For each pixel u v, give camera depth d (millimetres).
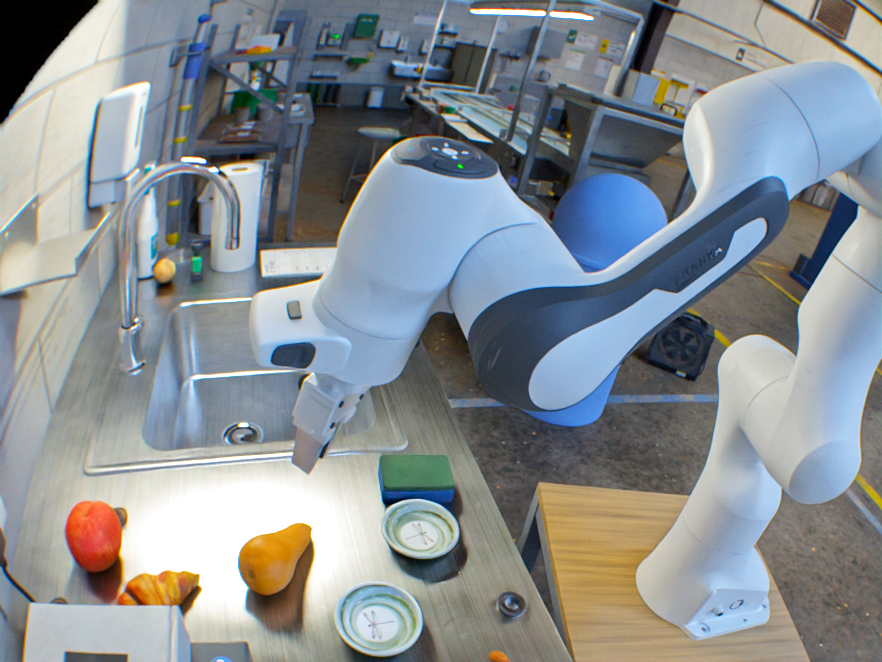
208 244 1993
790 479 614
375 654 574
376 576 675
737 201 367
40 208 482
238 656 456
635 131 2401
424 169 324
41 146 396
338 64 7509
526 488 2261
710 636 841
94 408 709
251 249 1130
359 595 631
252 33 3044
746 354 710
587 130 2224
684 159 11536
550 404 396
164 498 647
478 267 390
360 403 977
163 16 719
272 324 375
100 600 507
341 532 707
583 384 392
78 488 598
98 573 530
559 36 8390
